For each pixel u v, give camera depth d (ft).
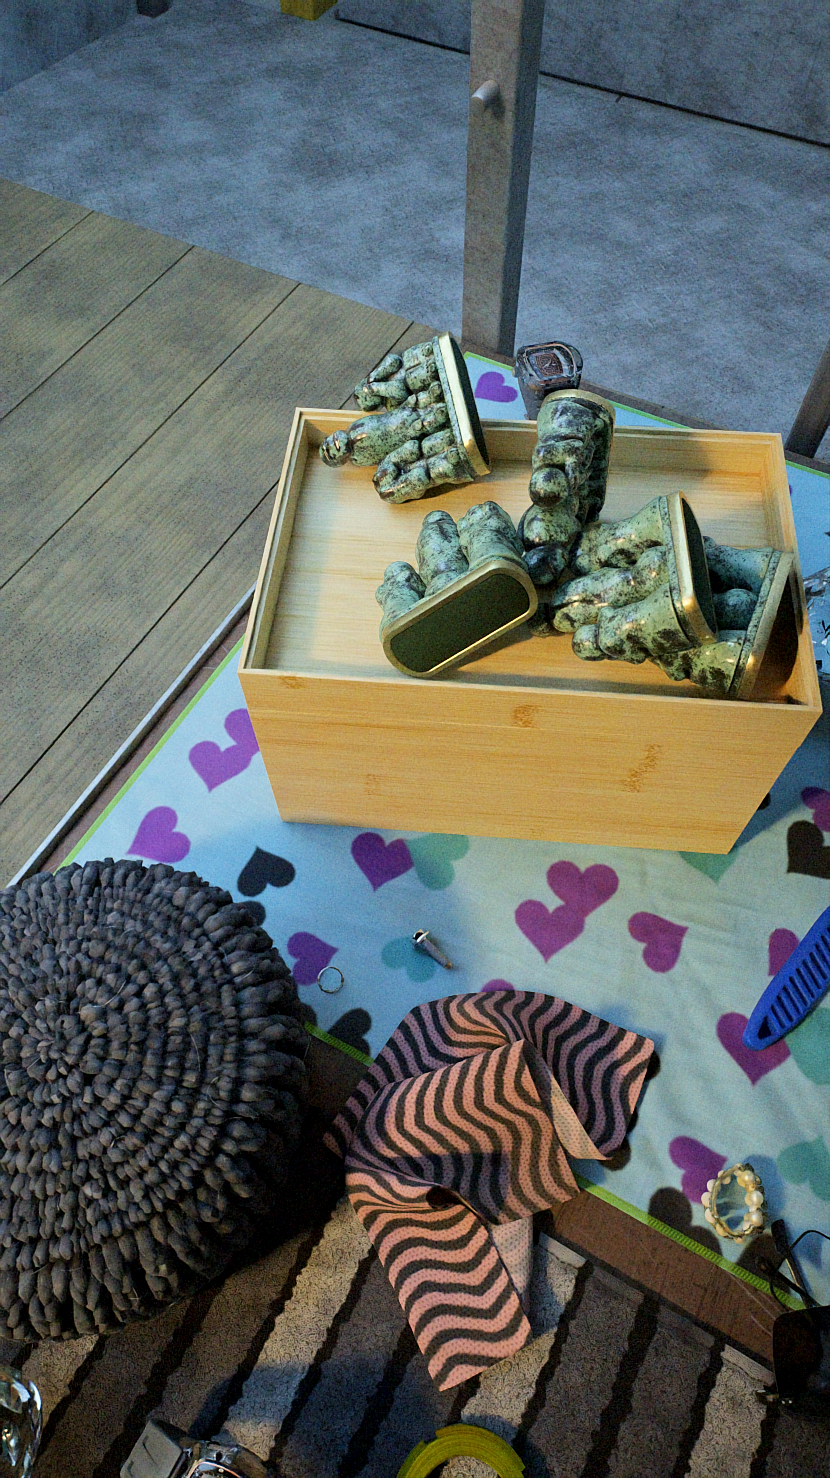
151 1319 1.376
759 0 6.127
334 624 1.505
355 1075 1.558
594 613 1.393
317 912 1.698
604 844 1.758
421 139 6.562
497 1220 1.415
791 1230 1.442
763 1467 1.291
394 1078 1.549
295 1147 1.439
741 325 5.457
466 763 1.539
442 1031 1.564
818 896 1.714
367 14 7.362
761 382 5.170
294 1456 1.296
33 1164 1.176
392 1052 1.569
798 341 5.383
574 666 1.463
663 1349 1.357
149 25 7.416
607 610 1.355
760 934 1.677
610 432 1.440
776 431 4.946
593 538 1.434
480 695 1.365
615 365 5.224
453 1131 1.440
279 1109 1.294
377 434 1.582
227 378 5.155
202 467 4.810
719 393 5.110
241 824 1.788
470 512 1.427
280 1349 1.357
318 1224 1.436
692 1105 1.532
